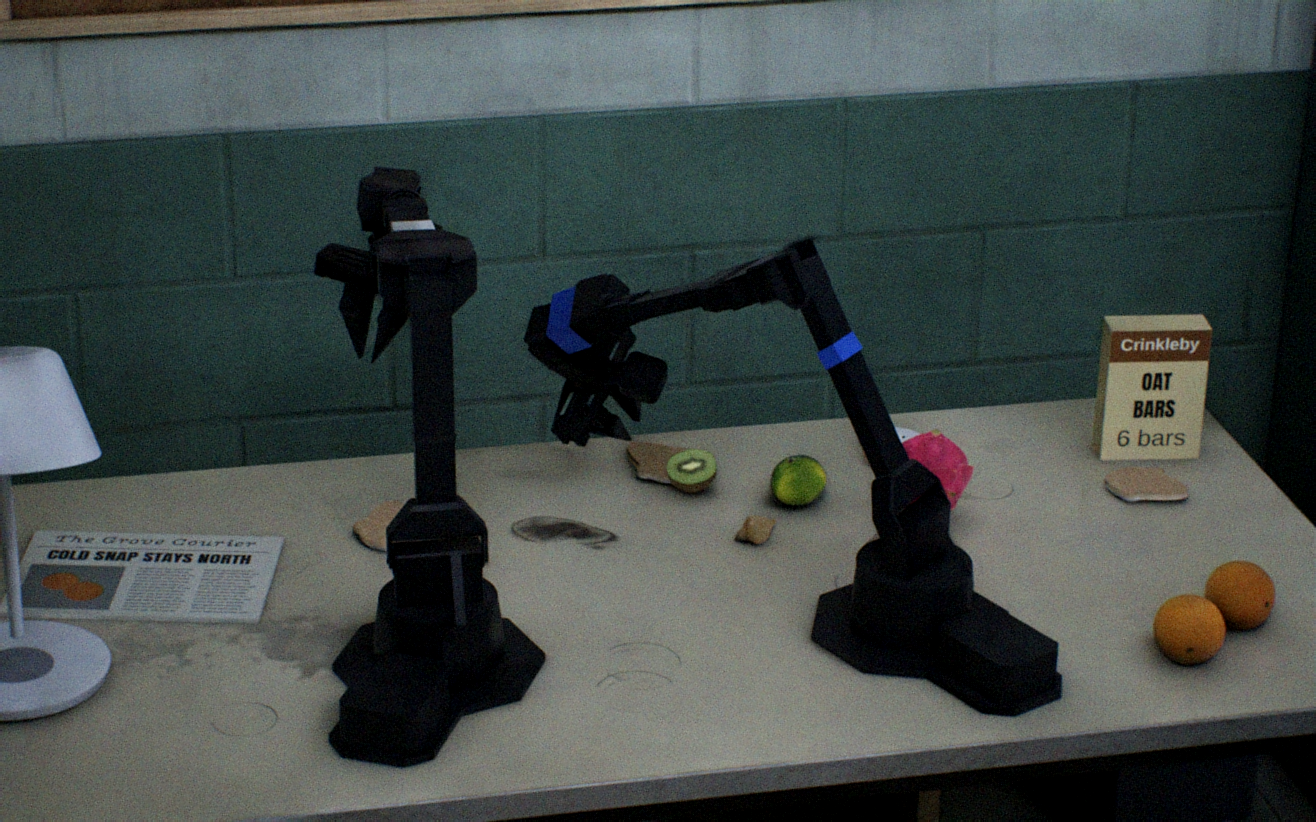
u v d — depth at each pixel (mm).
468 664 2972
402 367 3887
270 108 3698
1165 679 3031
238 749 2882
